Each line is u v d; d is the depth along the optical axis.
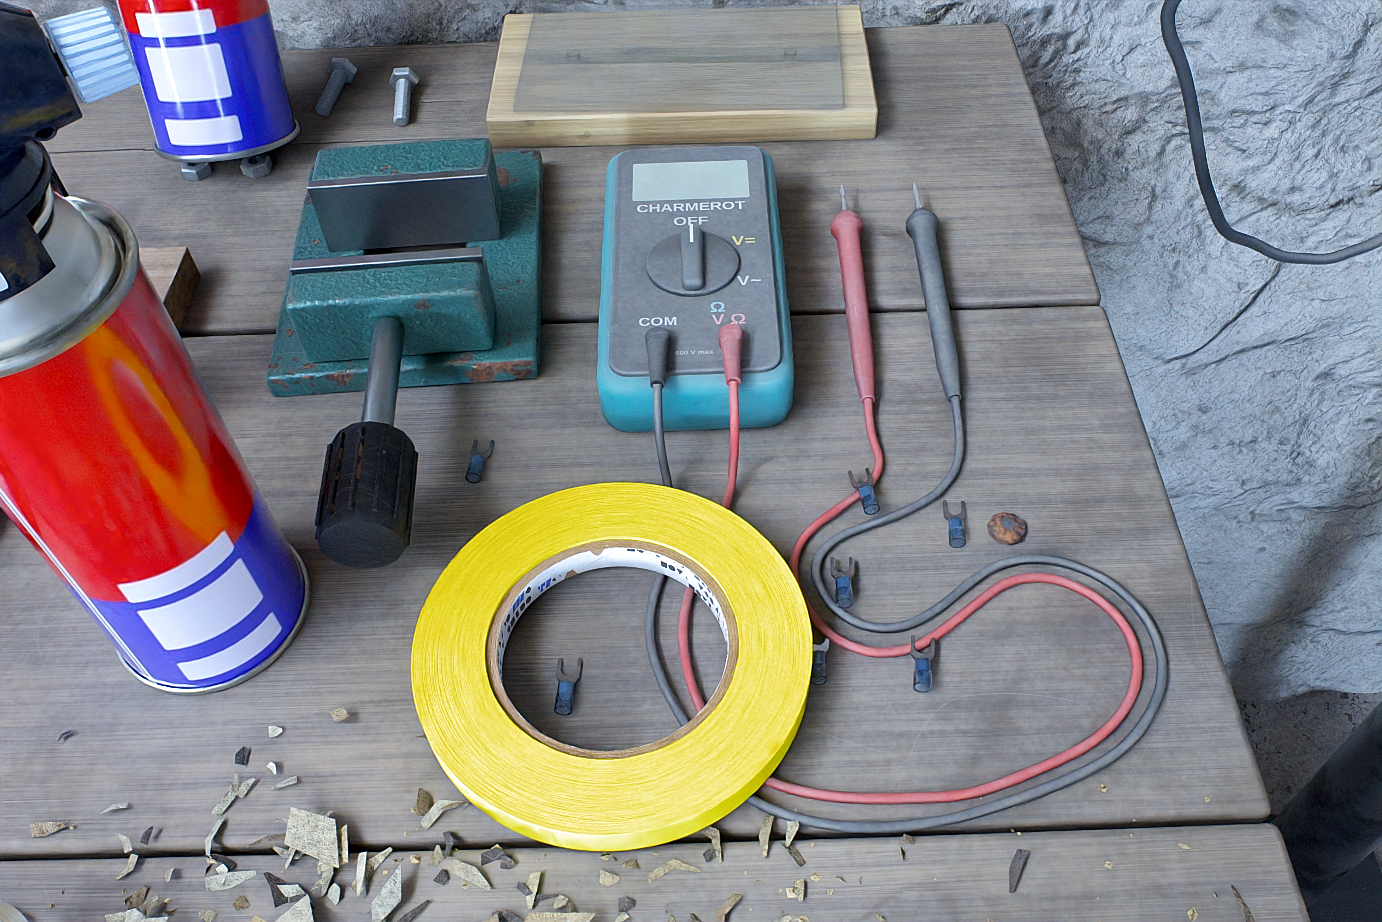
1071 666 0.397
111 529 0.329
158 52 0.524
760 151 0.527
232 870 0.360
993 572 0.419
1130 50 0.707
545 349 0.497
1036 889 0.350
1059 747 0.379
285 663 0.406
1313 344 0.901
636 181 0.516
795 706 0.372
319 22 0.666
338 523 0.386
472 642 0.388
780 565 0.406
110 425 0.306
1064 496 0.442
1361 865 1.176
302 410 0.480
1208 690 0.390
